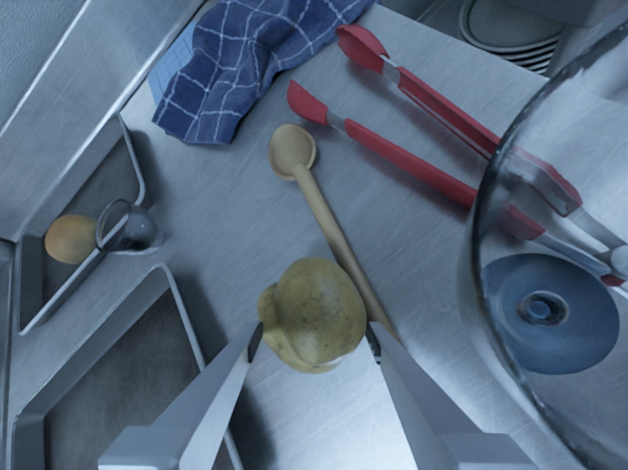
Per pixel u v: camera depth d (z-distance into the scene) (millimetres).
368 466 165
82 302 380
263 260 244
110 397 295
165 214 337
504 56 460
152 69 462
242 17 327
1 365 456
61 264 440
